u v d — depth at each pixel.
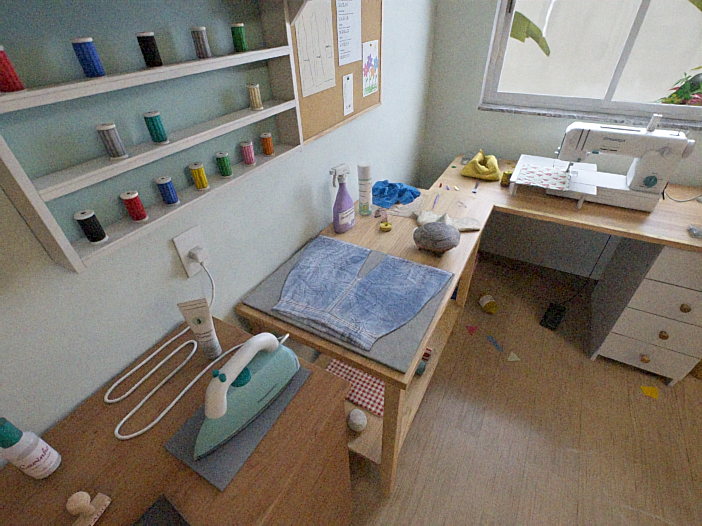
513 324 1.981
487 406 1.591
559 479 1.344
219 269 0.955
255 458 0.604
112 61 0.590
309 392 0.702
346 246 1.223
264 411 0.667
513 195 1.607
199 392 0.710
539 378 1.698
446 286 1.047
